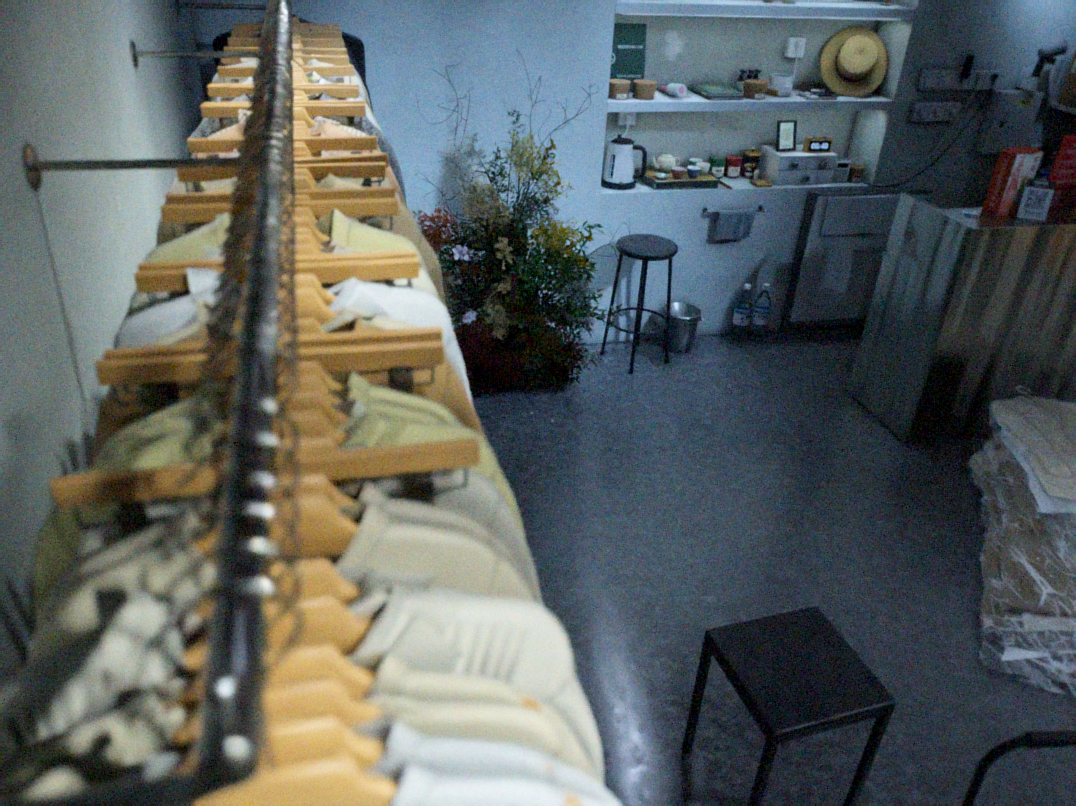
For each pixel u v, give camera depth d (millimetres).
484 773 552
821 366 4388
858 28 4213
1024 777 2339
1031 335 3622
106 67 1812
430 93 3651
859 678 2015
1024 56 4237
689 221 4266
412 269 1126
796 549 3127
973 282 3397
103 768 515
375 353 909
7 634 1033
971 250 3311
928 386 3633
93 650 562
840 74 4203
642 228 4223
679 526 3212
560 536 3130
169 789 408
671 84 4002
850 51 4131
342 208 1322
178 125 2712
